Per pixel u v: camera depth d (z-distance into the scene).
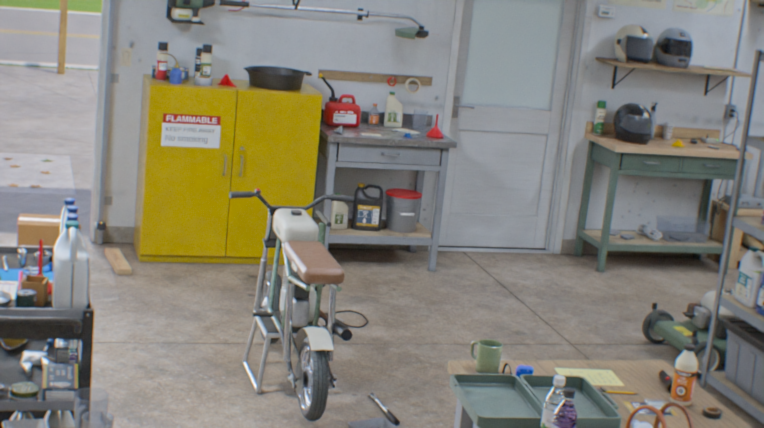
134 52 7.939
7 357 4.677
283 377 6.176
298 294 5.841
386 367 6.458
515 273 8.457
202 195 7.817
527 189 9.038
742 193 9.385
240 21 8.068
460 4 8.416
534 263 8.760
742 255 9.156
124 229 8.209
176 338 6.561
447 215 8.908
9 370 4.556
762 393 6.188
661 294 8.310
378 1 8.275
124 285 7.345
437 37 8.444
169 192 7.757
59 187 9.531
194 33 8.009
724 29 9.000
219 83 7.815
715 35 8.993
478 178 8.915
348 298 7.541
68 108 12.907
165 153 7.689
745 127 6.296
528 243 9.133
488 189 8.957
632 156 8.552
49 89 13.969
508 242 9.089
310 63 8.259
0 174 9.753
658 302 8.118
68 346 4.628
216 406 5.738
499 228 9.042
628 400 3.916
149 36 7.939
